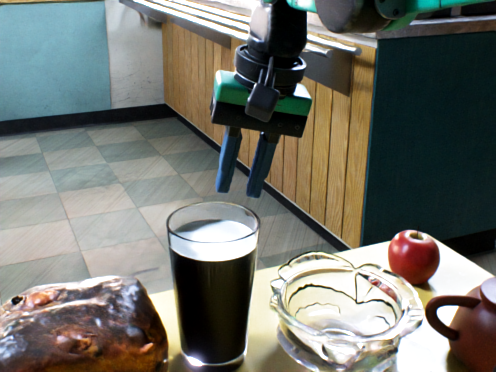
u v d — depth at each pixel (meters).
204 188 2.883
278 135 0.496
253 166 0.520
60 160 3.255
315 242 2.365
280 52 0.453
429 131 1.961
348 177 2.021
